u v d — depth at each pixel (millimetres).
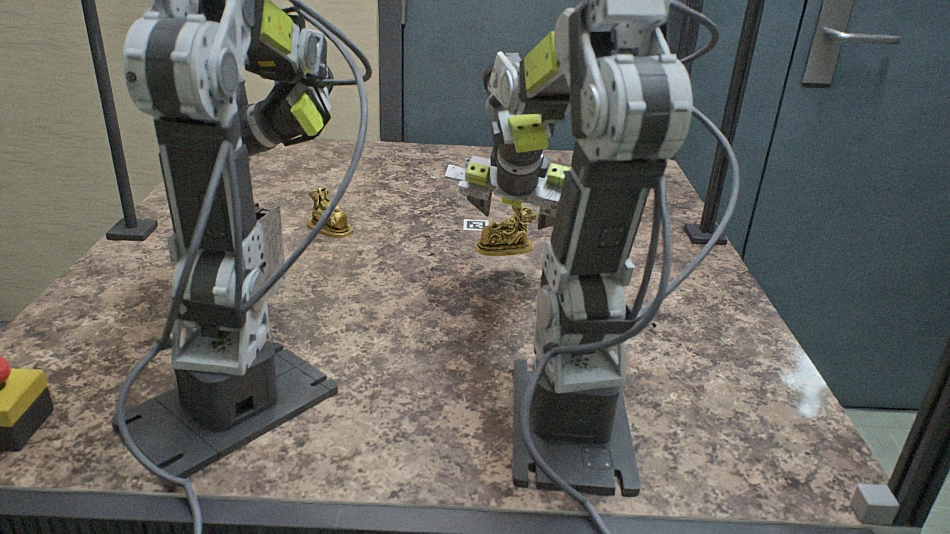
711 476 755
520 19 1587
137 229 1175
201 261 727
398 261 1145
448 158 1578
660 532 690
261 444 766
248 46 684
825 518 712
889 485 715
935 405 660
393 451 766
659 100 574
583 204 659
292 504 700
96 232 1840
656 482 744
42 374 773
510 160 913
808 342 1971
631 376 903
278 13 753
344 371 885
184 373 757
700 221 1339
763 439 810
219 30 627
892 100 1659
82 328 941
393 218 1288
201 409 763
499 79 851
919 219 1797
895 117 1678
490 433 798
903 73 1631
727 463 773
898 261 1852
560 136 1709
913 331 1950
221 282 717
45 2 1580
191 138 660
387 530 677
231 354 758
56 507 684
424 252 1176
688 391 882
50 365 869
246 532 682
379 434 788
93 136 1721
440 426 804
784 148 1716
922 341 1965
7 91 1673
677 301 1074
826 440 814
